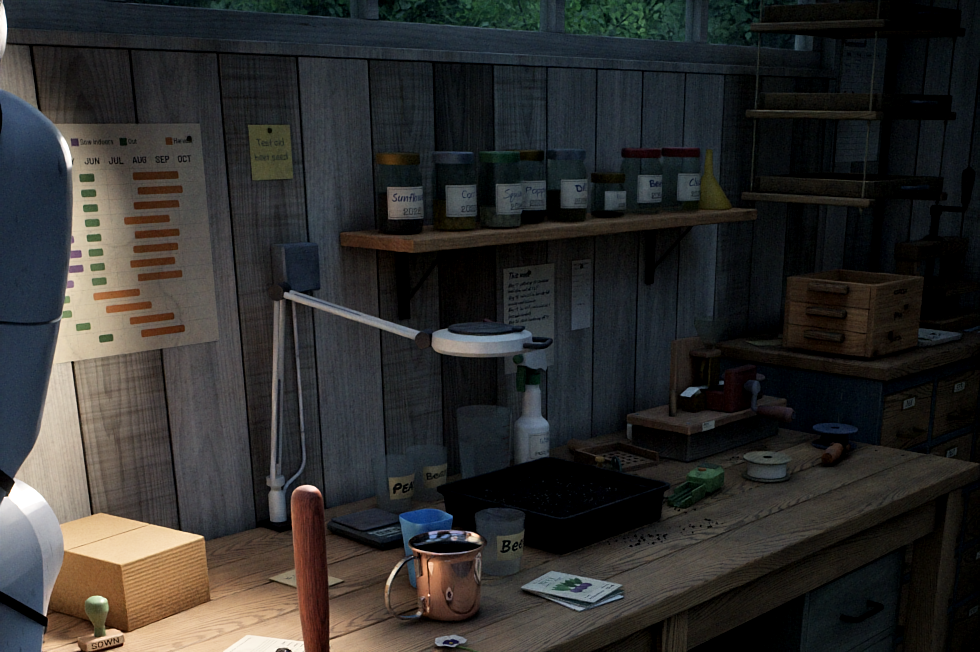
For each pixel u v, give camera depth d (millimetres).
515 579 1892
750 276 3036
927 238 3139
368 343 2218
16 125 704
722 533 2111
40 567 884
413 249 2020
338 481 2243
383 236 2056
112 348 1863
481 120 2287
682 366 2592
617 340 2721
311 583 1417
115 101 1779
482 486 2187
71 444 1853
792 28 2627
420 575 1710
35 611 878
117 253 1834
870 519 2243
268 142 1973
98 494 1904
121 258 1840
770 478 2398
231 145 1929
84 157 1764
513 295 2453
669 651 1901
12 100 715
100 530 1780
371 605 1787
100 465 1895
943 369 2914
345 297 2157
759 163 2949
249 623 1719
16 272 724
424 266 2271
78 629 1695
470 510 2088
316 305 1964
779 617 2392
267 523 2100
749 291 3048
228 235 1962
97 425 1876
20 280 728
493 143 2326
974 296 3329
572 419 2674
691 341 2594
